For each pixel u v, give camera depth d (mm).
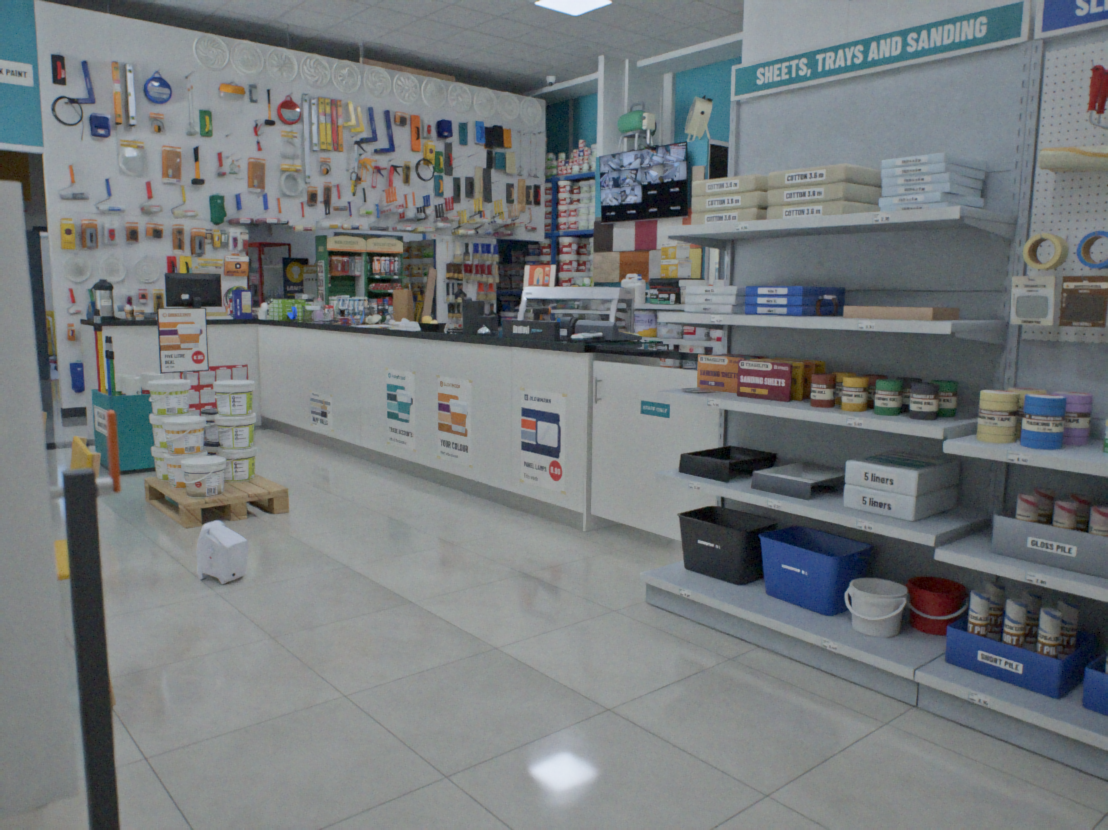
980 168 2777
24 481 1241
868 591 3042
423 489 5635
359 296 10666
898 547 3193
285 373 7666
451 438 5637
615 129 10961
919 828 2083
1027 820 2118
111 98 8516
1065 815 2139
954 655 2682
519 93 12830
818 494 3175
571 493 4740
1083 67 2583
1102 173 2569
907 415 2849
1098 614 2688
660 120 11368
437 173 11015
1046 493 2631
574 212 12092
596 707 2682
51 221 8307
